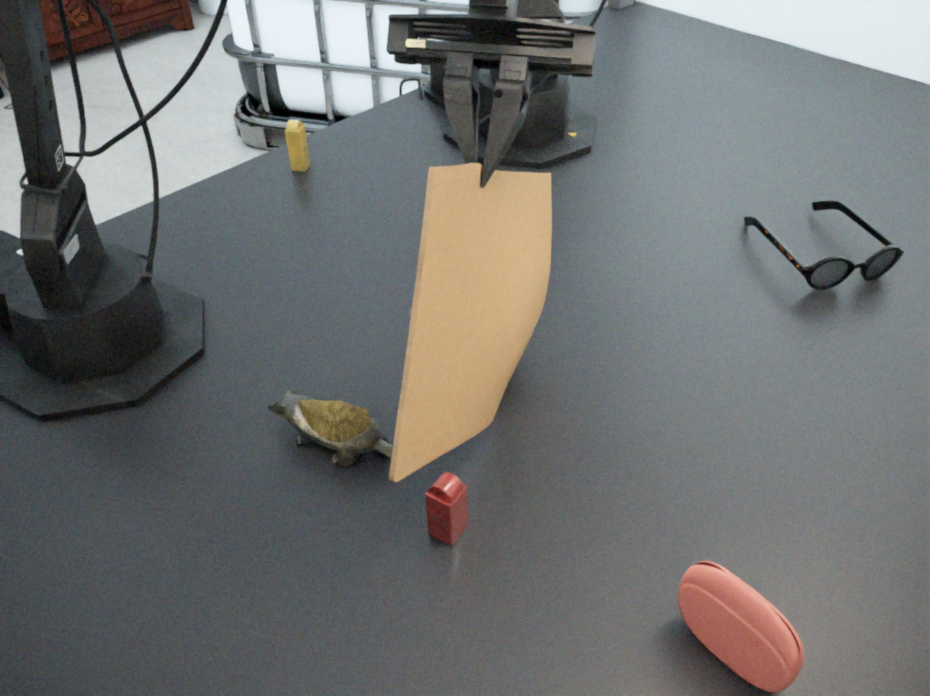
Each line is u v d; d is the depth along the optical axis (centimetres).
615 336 88.3
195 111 313.1
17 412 80.8
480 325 68.2
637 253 99.4
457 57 62.9
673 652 61.9
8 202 266.6
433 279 58.4
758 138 120.1
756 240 101.2
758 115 125.3
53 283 77.7
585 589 65.8
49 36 331.5
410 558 68.1
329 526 70.5
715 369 84.4
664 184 111.0
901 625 63.4
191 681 60.6
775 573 66.8
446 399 65.0
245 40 269.1
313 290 94.7
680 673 60.7
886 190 109.3
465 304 64.8
